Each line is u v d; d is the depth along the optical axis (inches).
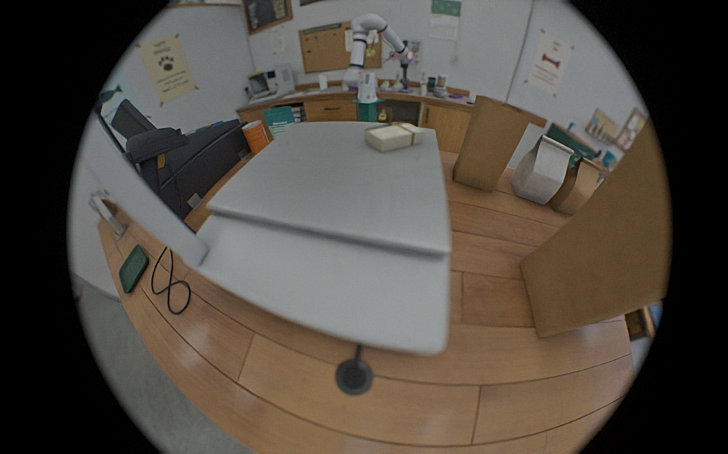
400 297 5.42
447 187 14.76
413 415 5.40
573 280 5.41
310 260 6.29
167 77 23.52
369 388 6.25
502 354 6.64
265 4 31.39
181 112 34.69
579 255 5.23
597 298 3.74
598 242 4.17
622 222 2.93
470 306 8.52
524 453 2.85
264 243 6.77
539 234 11.36
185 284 9.02
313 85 64.44
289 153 10.20
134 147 4.70
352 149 10.01
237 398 5.33
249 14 33.82
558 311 5.83
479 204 13.46
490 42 34.81
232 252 6.48
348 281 5.80
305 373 6.66
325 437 4.74
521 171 13.70
